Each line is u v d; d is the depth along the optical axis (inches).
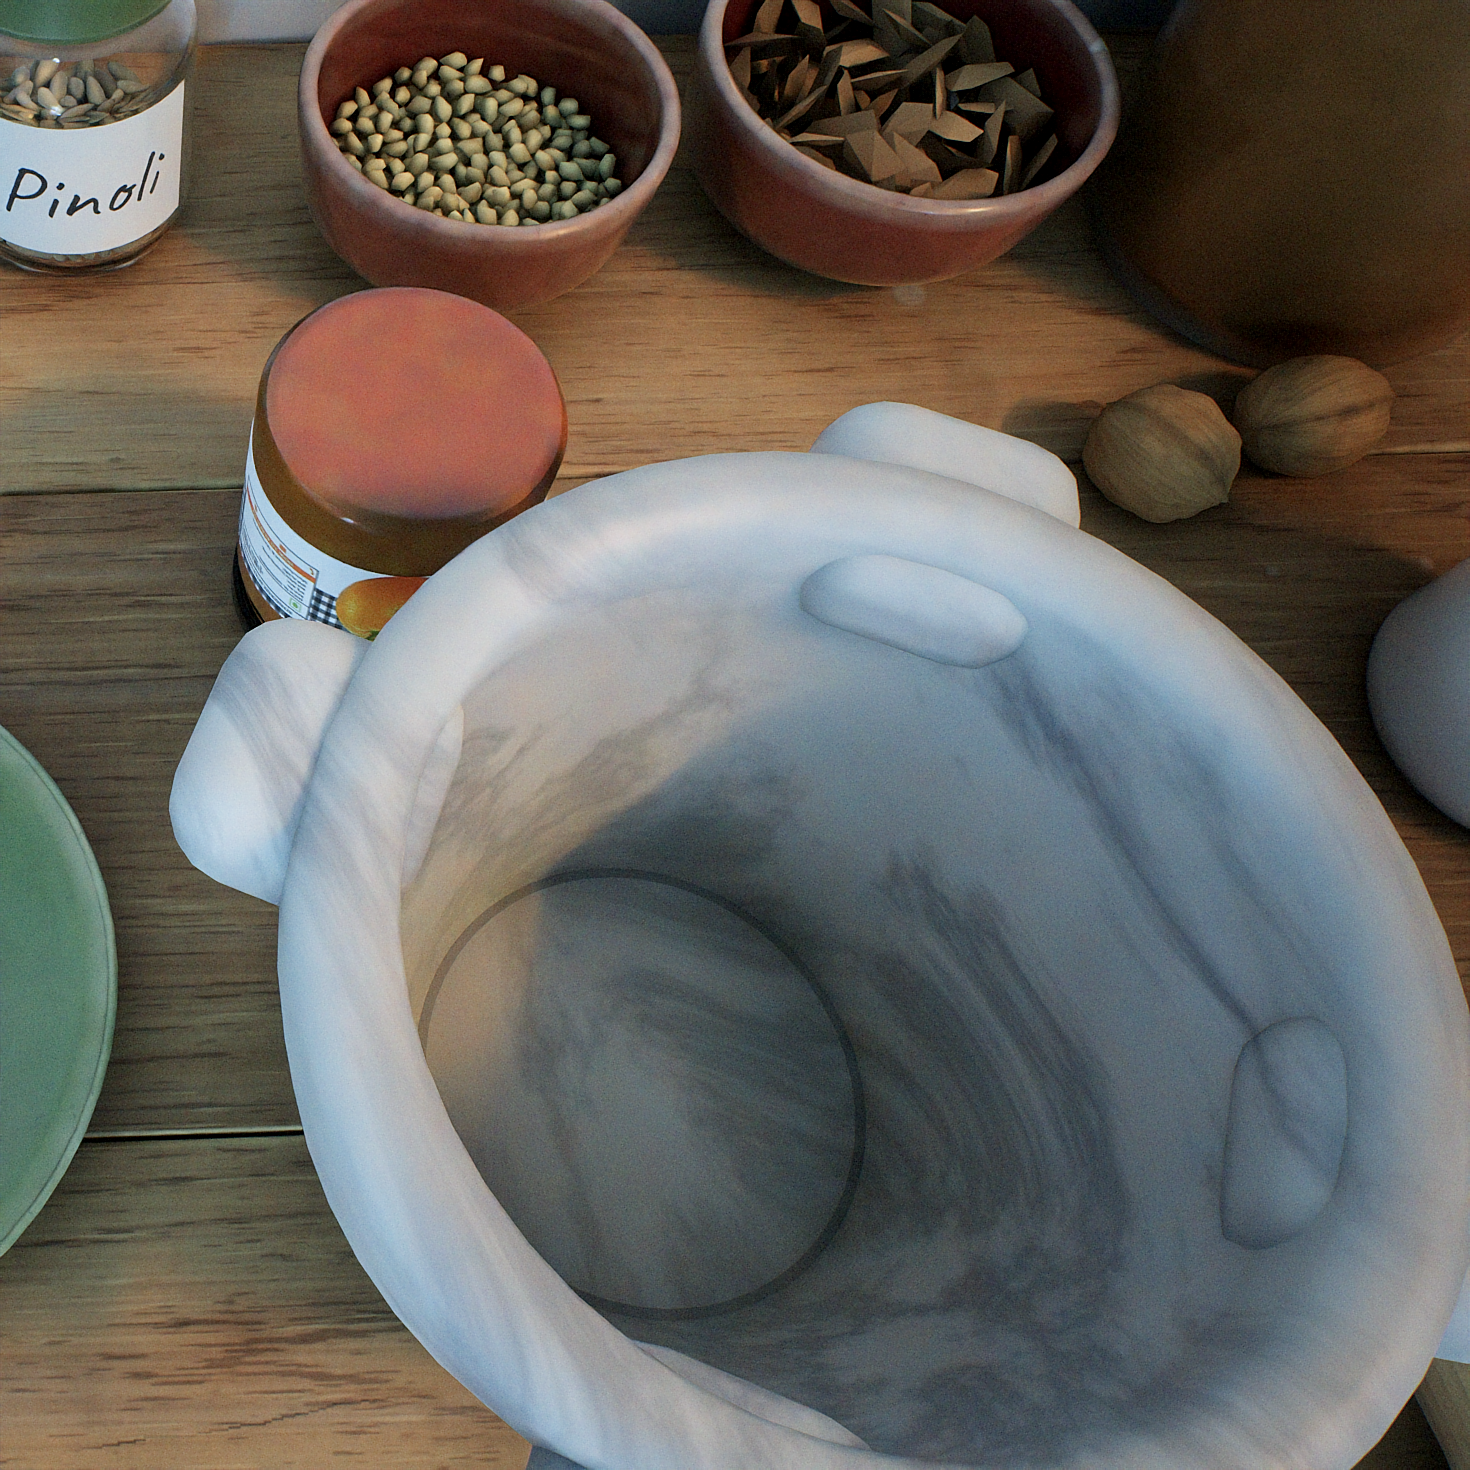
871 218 14.52
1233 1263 7.85
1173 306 15.78
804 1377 9.49
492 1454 11.36
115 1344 11.72
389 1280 7.68
